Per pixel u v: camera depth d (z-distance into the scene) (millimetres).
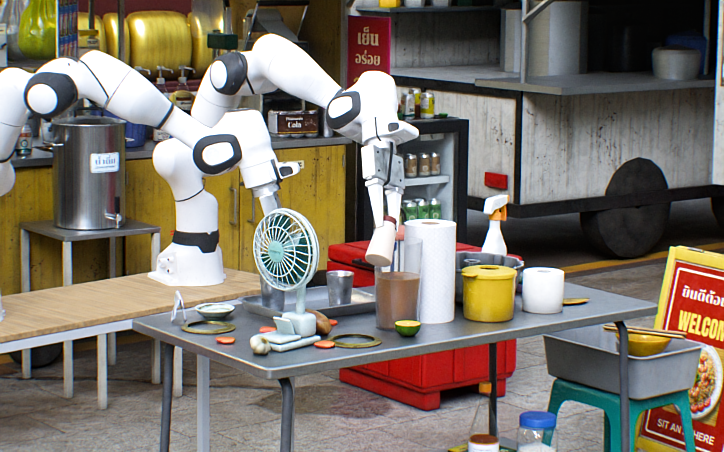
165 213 6817
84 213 6254
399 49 10027
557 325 4060
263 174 3819
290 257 3772
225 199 6982
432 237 3987
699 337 4957
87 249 6639
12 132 3883
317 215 7275
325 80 4127
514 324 4020
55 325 3972
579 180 8863
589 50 9996
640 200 9129
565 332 4818
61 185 6272
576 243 9685
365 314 4111
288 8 7605
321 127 7320
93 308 4165
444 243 3998
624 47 9770
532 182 8661
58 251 6564
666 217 9296
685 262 5054
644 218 9172
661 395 4617
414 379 6063
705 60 9354
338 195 7331
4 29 6274
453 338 3868
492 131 8760
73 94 3789
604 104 8911
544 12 9318
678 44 9015
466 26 10319
